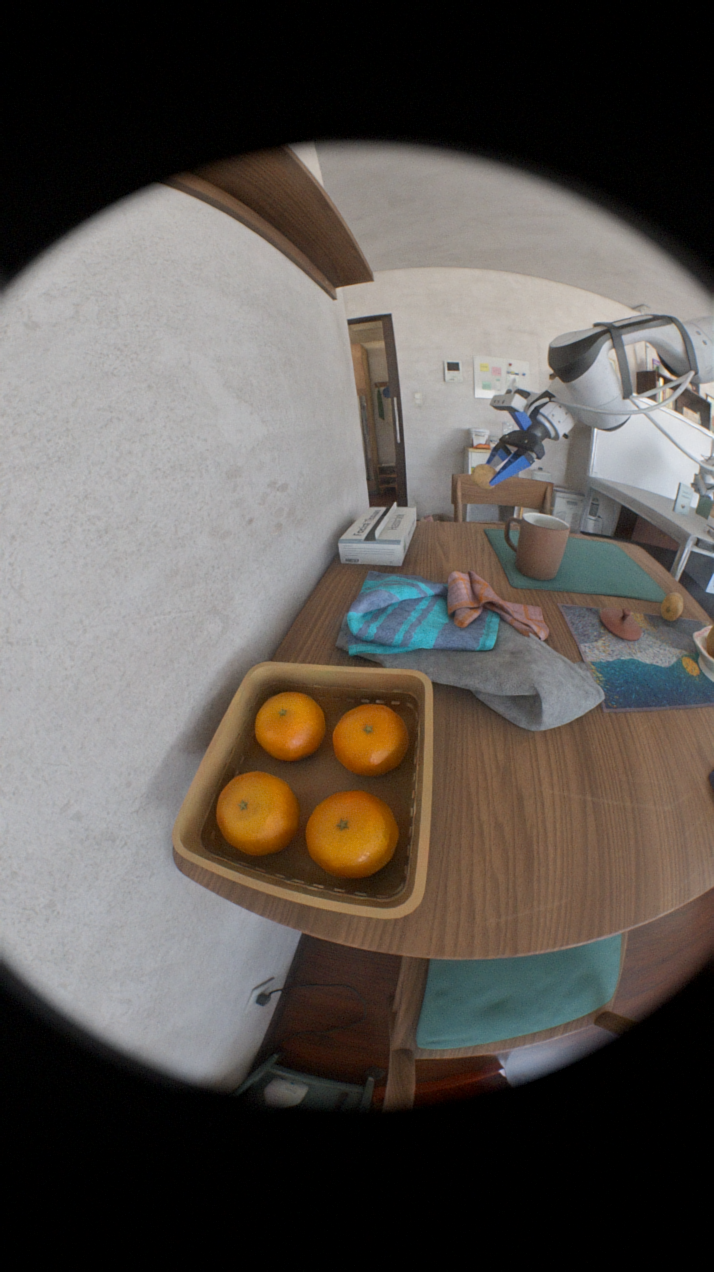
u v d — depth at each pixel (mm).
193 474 193
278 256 159
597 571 404
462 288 1007
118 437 117
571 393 259
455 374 1563
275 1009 227
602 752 178
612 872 97
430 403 1802
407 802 180
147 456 145
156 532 169
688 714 164
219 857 133
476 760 205
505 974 136
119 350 83
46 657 95
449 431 1923
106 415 101
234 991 158
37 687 88
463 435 1913
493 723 229
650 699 197
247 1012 146
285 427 318
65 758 99
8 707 68
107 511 126
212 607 241
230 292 138
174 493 178
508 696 234
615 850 110
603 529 1990
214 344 160
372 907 97
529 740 208
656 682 209
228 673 269
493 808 170
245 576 287
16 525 68
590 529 1895
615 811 134
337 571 485
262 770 217
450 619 316
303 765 219
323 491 474
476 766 201
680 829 89
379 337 2350
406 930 111
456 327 1287
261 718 208
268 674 250
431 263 857
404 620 297
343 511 594
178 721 201
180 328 117
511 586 393
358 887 135
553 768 182
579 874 109
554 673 215
